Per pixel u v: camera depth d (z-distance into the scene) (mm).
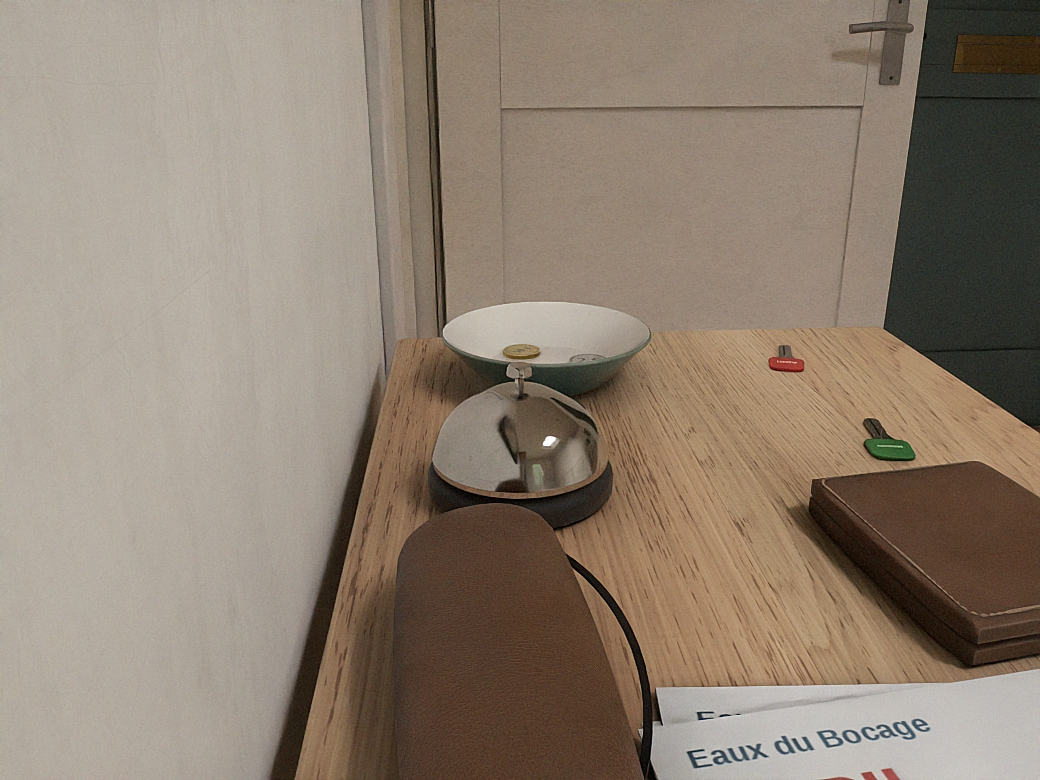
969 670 281
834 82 1620
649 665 286
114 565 164
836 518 351
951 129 2110
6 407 127
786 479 410
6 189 128
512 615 245
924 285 2256
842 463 426
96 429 158
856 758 240
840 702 261
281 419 312
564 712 210
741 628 304
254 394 275
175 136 206
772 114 1632
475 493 363
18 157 132
